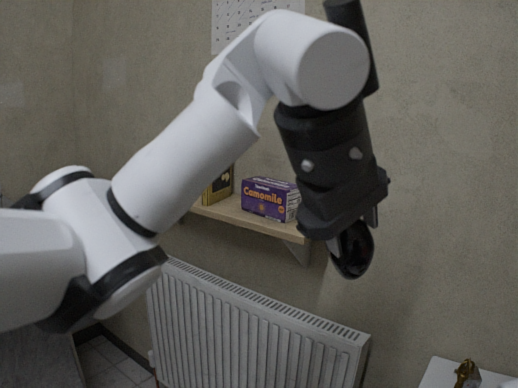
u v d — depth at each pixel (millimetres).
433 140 697
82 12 1411
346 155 337
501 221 634
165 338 1277
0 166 1357
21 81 1360
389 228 795
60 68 1494
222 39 975
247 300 980
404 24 678
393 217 785
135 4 1178
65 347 1100
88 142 1543
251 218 859
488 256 662
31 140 1455
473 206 668
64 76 1519
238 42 330
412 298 787
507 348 651
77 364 1189
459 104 647
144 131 1269
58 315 258
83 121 1541
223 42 975
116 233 305
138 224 323
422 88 688
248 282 1101
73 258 266
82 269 277
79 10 1426
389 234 798
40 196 294
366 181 395
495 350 670
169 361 1302
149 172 309
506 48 560
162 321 1262
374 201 414
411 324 798
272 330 935
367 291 859
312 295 964
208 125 300
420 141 714
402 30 684
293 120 328
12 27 1262
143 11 1158
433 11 633
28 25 1318
